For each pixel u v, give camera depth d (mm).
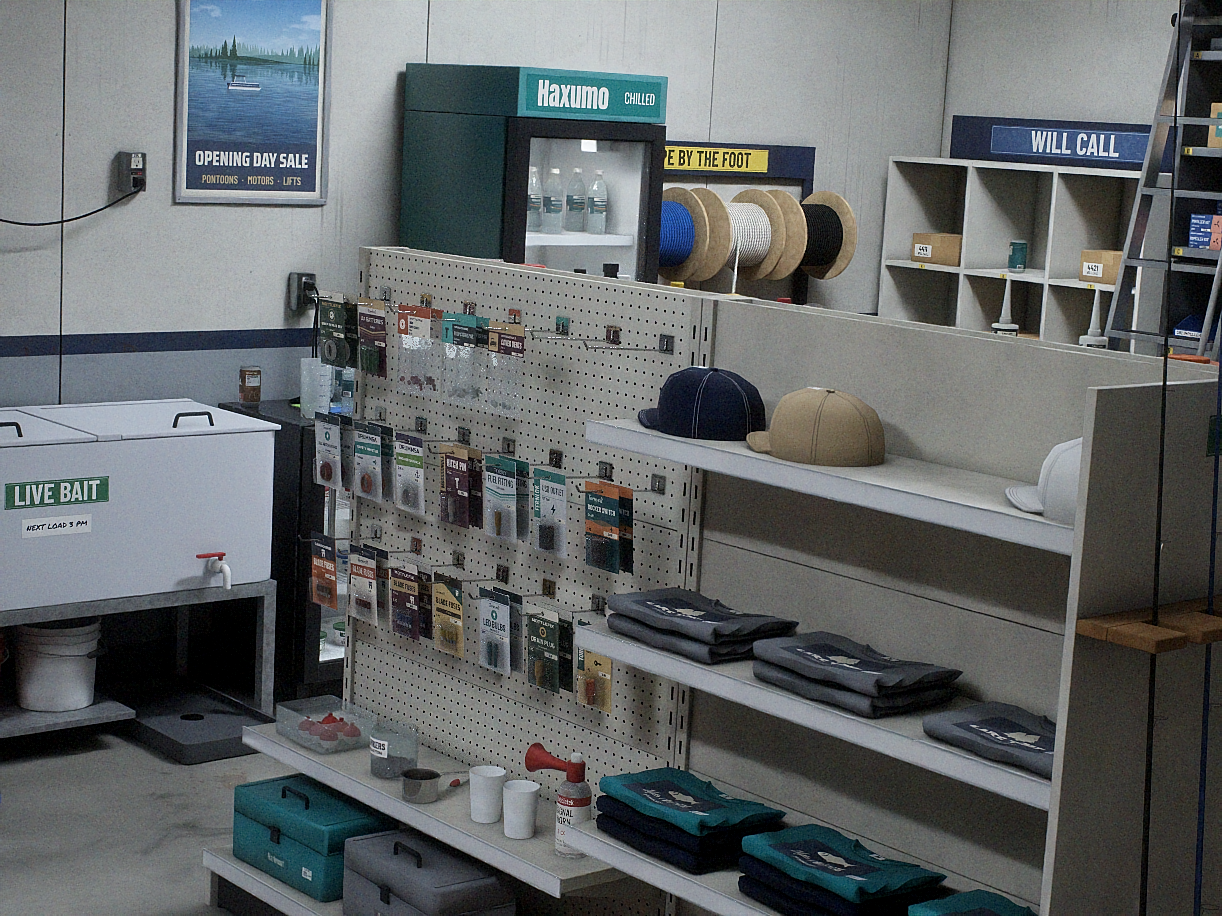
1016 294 8327
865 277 8508
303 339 6868
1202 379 3226
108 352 6433
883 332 3707
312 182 6794
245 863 4805
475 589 4652
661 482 4165
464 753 4721
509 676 4580
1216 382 3101
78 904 4884
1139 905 3039
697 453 3674
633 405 4218
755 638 3809
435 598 4525
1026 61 8321
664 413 3799
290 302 6800
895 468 3555
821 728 3490
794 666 3556
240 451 6107
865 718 3451
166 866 5152
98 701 6104
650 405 4180
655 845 3852
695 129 7805
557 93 6578
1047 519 3162
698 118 7806
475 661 4669
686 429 3762
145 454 5913
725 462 3622
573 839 3999
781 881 3609
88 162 6294
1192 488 3104
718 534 4056
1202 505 3127
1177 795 3205
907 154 8552
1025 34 8316
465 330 4379
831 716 3471
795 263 7778
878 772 3781
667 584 4175
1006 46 8390
